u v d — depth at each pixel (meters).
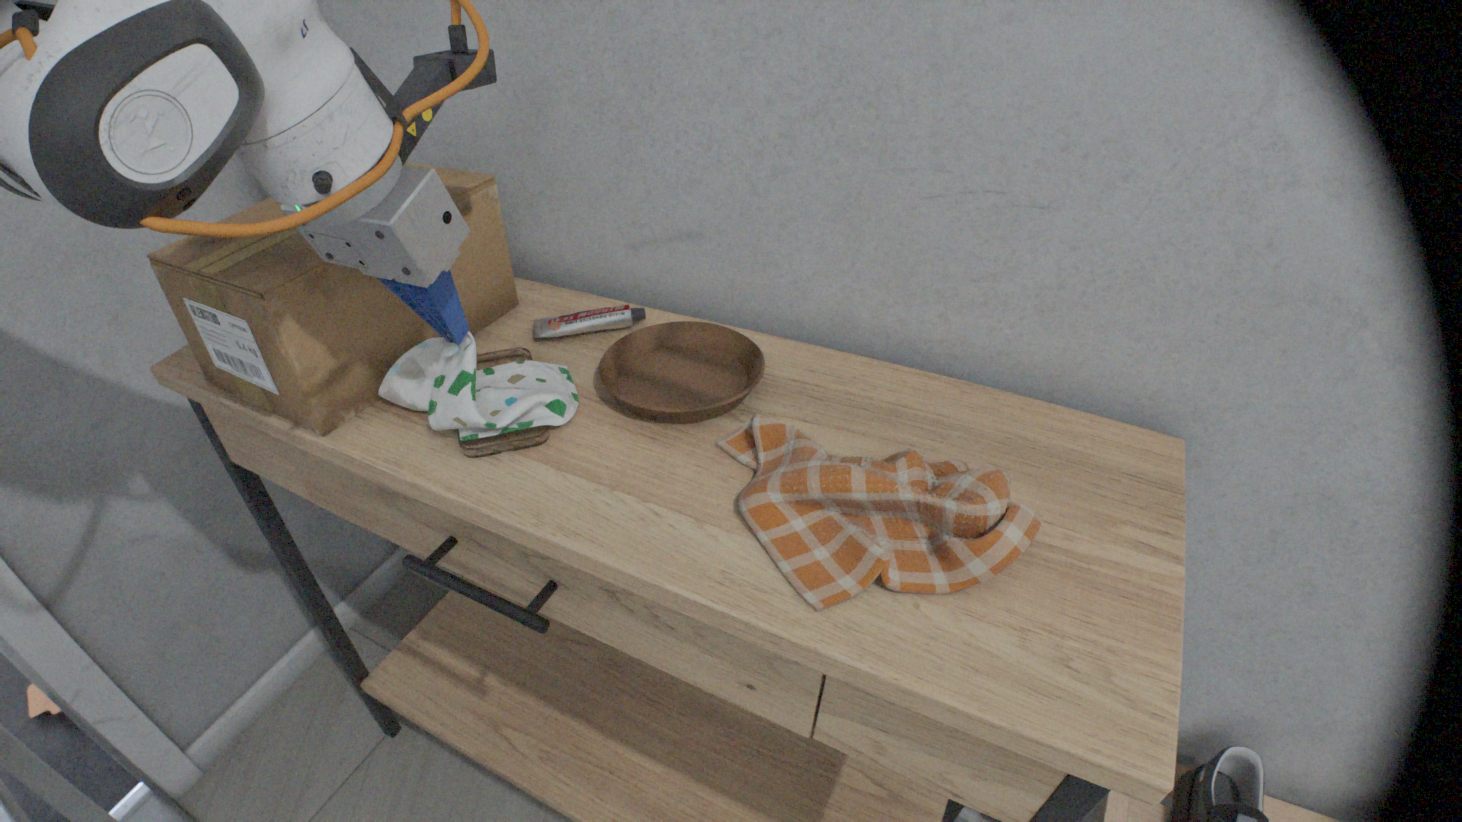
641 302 0.774
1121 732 0.362
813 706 0.487
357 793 1.183
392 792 1.182
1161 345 0.523
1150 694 0.377
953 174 0.532
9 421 0.806
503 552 0.587
